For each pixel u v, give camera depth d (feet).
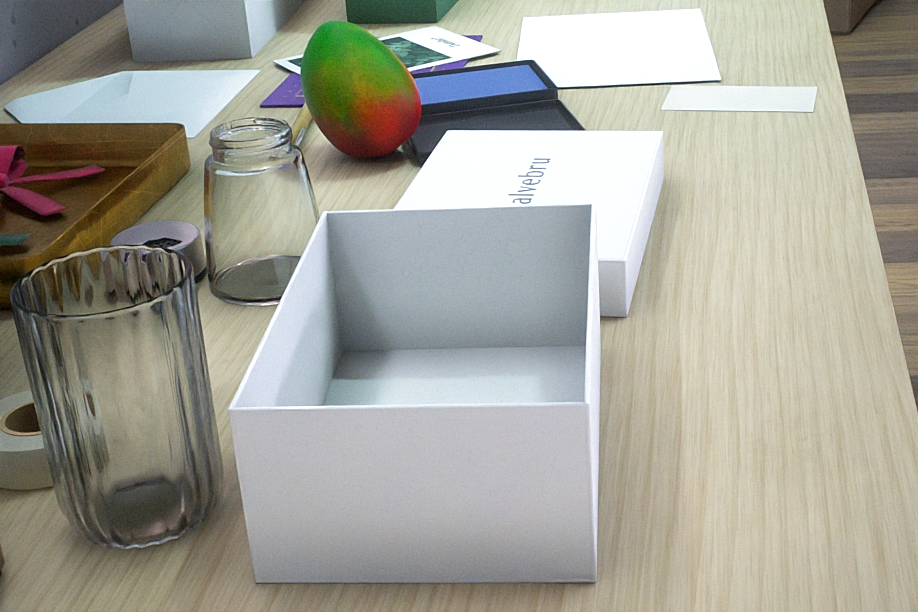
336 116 2.977
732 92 3.320
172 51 3.911
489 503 1.656
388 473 1.652
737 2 4.062
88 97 3.639
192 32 3.881
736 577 1.680
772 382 2.090
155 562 1.791
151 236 2.557
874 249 2.484
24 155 3.106
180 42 3.897
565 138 2.814
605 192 2.540
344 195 2.902
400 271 2.197
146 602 1.717
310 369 2.033
